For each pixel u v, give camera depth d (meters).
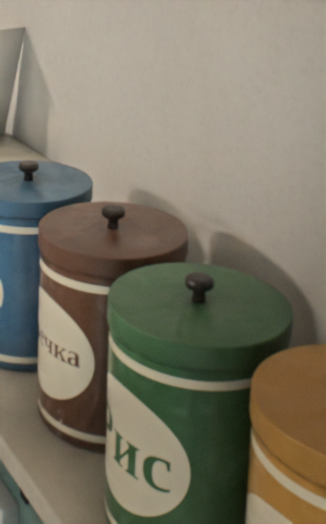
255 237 0.682
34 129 1.040
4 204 0.717
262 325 0.516
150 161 0.812
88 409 0.633
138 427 0.521
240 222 0.698
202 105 0.733
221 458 0.505
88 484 0.605
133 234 0.650
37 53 1.018
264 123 0.663
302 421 0.423
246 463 0.510
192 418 0.502
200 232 0.748
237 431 0.504
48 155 1.010
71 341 0.631
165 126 0.786
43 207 0.715
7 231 0.722
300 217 0.634
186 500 0.511
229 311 0.532
